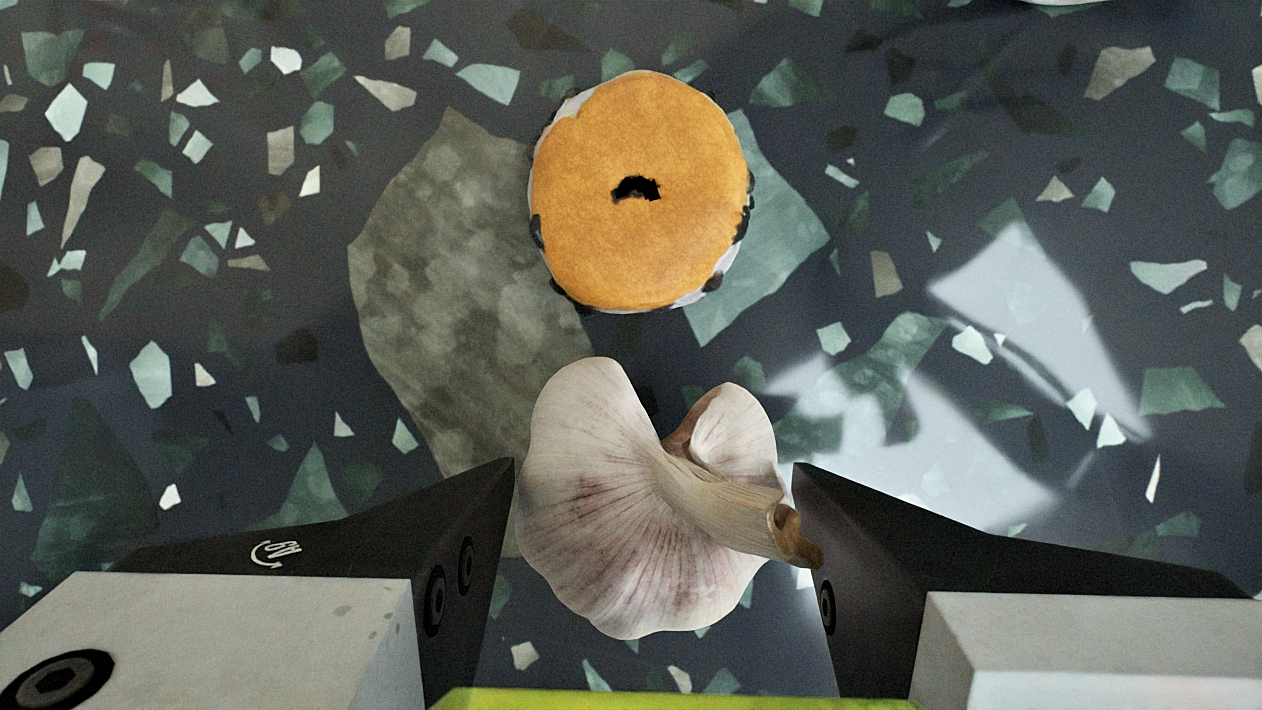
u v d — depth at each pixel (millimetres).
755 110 255
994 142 246
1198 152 238
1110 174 241
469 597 101
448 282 269
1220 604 72
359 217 273
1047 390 244
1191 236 238
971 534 93
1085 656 65
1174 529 239
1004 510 245
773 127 255
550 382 140
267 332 278
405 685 74
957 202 247
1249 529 236
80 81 288
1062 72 243
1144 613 70
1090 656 65
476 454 268
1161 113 239
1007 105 245
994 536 92
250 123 279
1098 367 242
